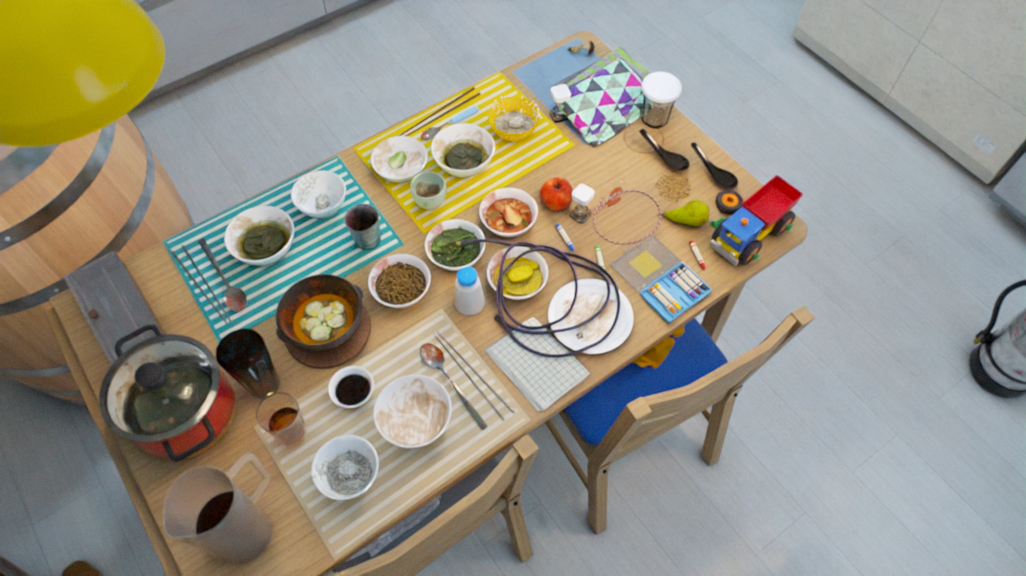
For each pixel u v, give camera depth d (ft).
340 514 4.377
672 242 5.373
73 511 6.775
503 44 9.882
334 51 9.788
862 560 6.622
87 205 5.439
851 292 8.010
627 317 4.995
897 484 6.967
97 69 2.462
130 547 6.622
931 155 8.985
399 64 9.678
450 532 4.298
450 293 5.143
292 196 5.311
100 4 2.477
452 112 5.979
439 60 9.722
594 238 5.385
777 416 7.295
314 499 4.420
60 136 2.494
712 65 9.720
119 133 5.746
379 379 4.810
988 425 7.267
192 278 5.168
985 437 7.205
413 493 4.443
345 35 9.942
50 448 7.068
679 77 9.605
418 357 4.891
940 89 8.491
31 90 2.386
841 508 6.851
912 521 6.797
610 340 4.922
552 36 9.968
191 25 8.655
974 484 6.974
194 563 4.238
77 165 5.288
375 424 4.657
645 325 5.032
